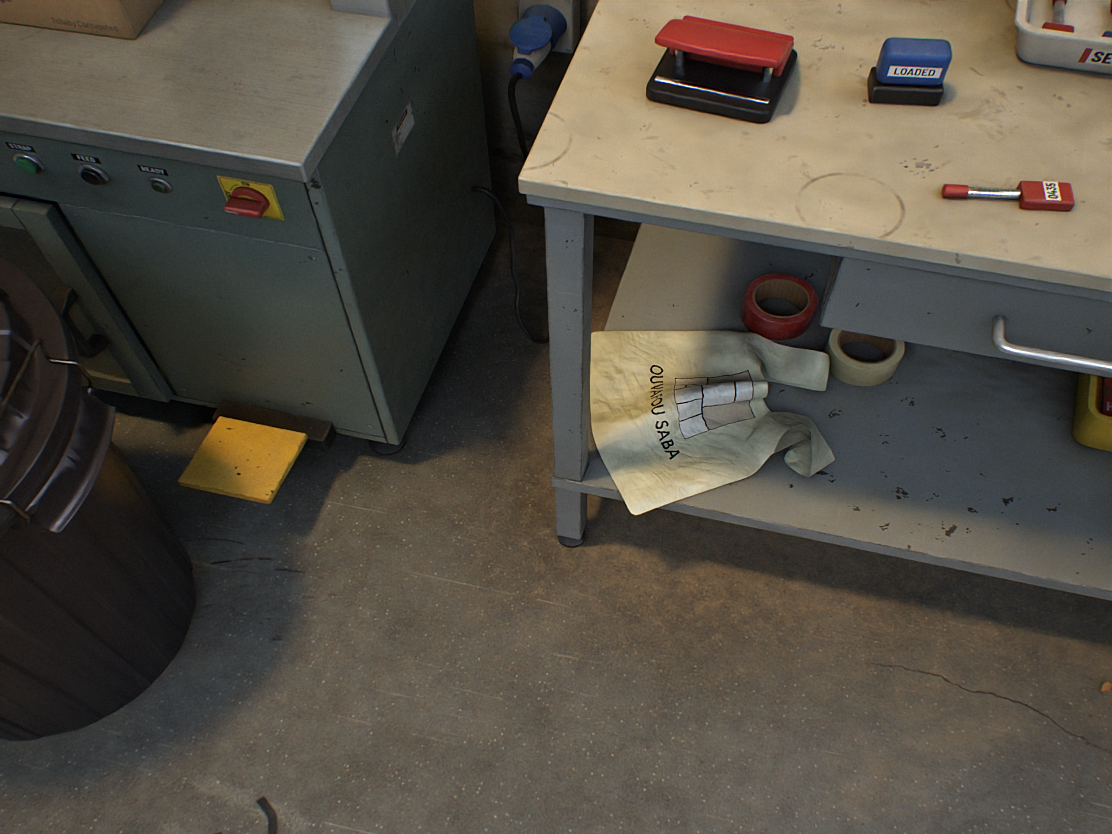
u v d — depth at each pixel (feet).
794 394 5.303
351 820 4.989
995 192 3.120
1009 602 5.558
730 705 5.273
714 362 5.351
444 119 5.129
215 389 5.687
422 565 5.694
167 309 5.060
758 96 3.322
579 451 4.778
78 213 4.526
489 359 6.426
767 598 5.579
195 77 3.949
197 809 5.021
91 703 5.049
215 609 5.565
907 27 3.579
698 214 3.159
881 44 3.532
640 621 5.514
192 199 4.245
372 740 5.191
